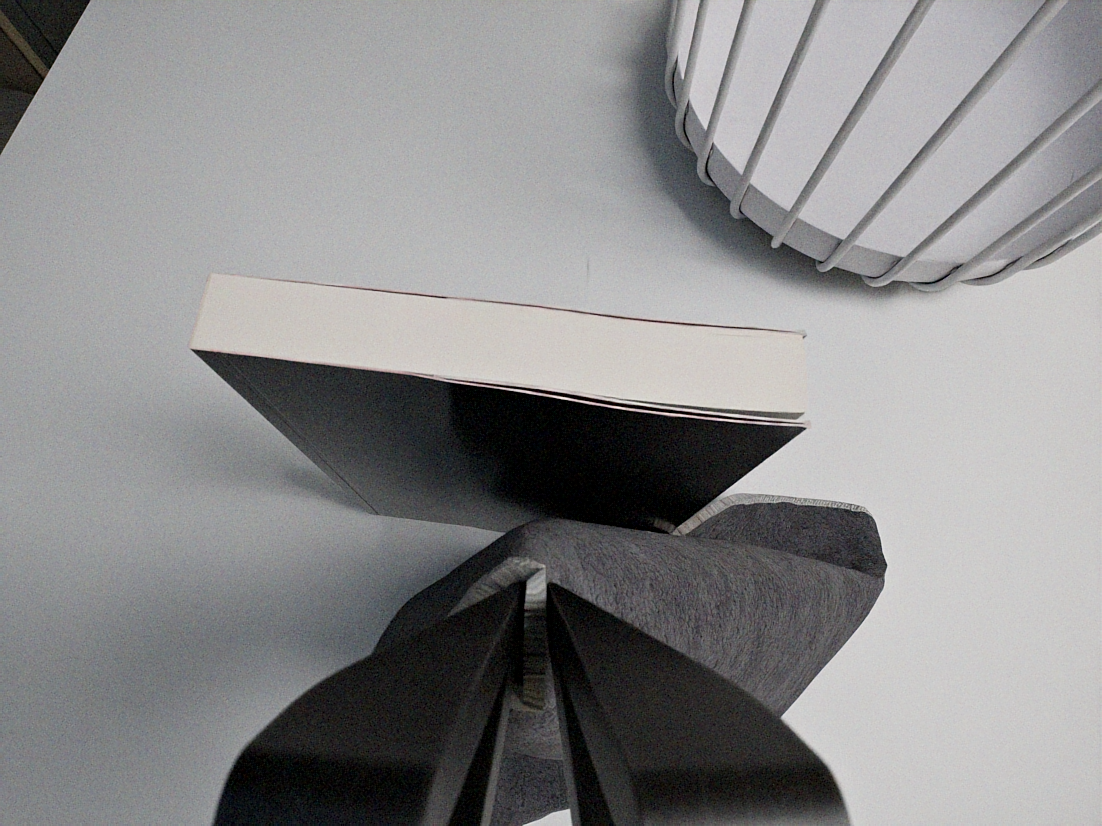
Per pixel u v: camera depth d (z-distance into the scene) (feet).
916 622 1.139
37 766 1.052
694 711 0.261
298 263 1.334
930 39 1.510
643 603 0.592
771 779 0.217
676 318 1.309
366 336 0.536
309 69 1.484
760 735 0.242
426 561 1.159
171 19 1.523
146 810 1.036
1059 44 1.432
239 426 1.229
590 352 0.534
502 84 1.478
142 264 1.329
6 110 4.308
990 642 1.131
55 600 1.130
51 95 1.453
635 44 1.519
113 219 1.359
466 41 1.515
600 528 0.656
